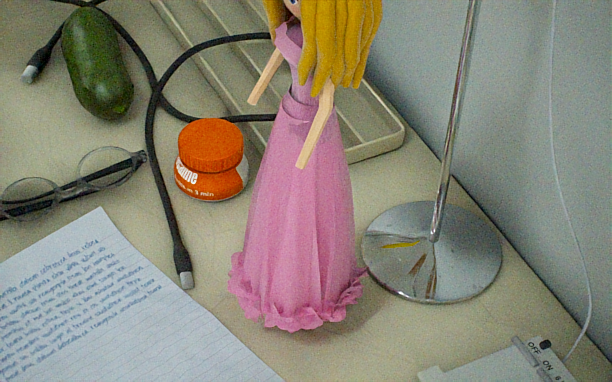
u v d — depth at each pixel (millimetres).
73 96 1160
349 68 776
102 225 1043
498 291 1017
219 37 1215
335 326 990
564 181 946
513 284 1022
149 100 1158
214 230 1054
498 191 1044
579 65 874
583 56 866
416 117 1132
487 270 1023
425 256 1024
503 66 967
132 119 1141
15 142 1119
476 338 985
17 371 953
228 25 1227
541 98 934
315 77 781
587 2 839
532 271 1032
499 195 1045
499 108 995
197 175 1058
